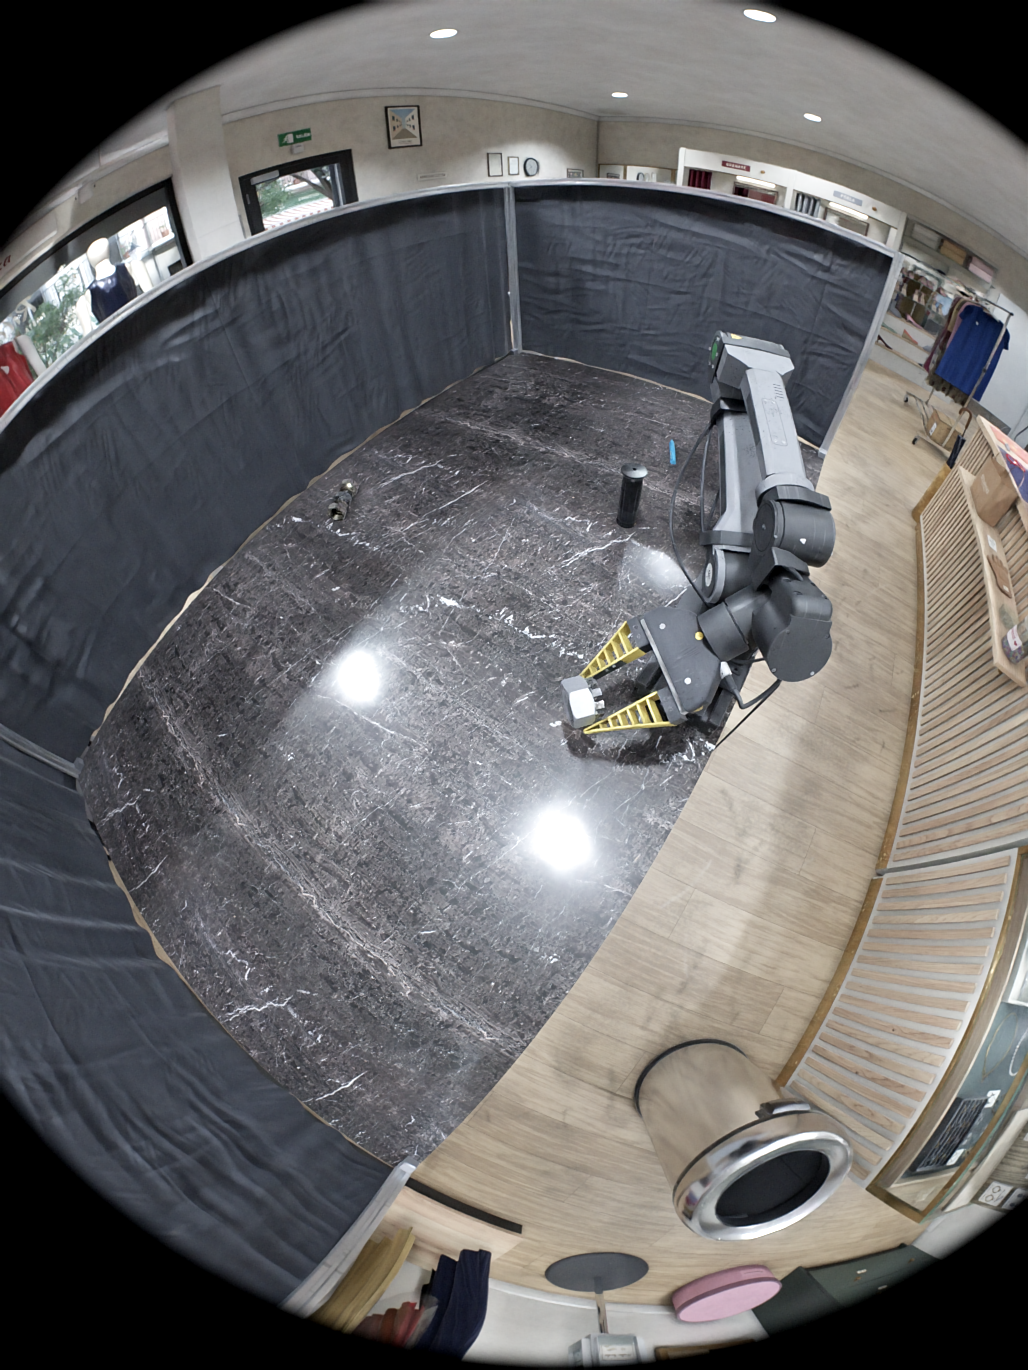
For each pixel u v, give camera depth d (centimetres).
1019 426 301.4
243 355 49.1
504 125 186.7
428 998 39.8
